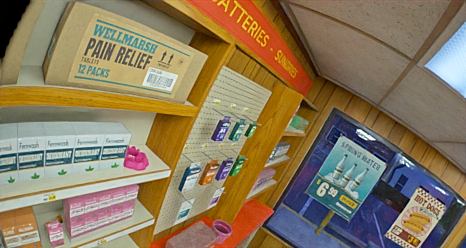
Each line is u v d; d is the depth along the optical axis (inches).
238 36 31.84
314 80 86.23
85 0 9.90
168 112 21.41
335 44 43.33
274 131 58.18
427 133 61.98
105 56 12.03
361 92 72.14
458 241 69.53
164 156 27.63
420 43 22.34
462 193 69.03
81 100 11.53
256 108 54.43
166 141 27.35
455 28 13.78
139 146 27.41
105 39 11.14
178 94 21.88
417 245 78.83
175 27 21.90
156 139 27.95
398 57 30.86
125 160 21.60
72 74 10.10
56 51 7.73
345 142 86.90
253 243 99.48
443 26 15.50
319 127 87.04
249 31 33.26
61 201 17.75
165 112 21.01
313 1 29.00
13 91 4.80
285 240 96.41
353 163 86.43
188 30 23.92
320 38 44.74
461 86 22.93
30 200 8.88
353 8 24.89
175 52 18.13
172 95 21.16
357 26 29.56
